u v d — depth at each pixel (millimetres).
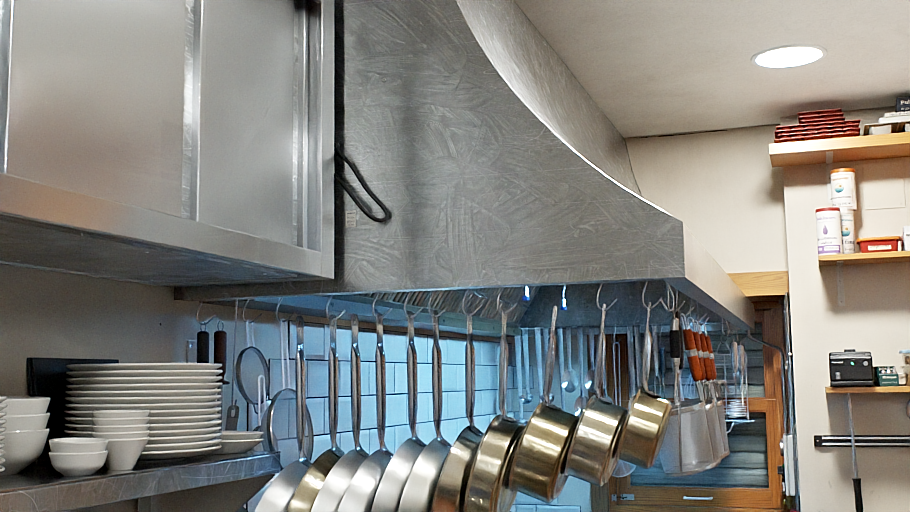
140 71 1488
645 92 3575
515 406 4575
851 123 3656
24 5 1268
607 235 1877
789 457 3871
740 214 4058
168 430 1677
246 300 2216
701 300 2397
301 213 2001
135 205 1460
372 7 2095
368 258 2037
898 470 3654
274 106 1910
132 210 1431
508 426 1908
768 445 4225
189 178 1619
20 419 1501
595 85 3482
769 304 4245
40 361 1778
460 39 2020
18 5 1258
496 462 1848
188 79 1631
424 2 2056
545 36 2976
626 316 4163
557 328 4200
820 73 3373
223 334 2180
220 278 2024
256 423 2467
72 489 1428
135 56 1478
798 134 3701
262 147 1860
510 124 1965
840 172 3714
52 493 1390
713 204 4098
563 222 1908
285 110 1950
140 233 1445
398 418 3307
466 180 1983
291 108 1974
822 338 3791
